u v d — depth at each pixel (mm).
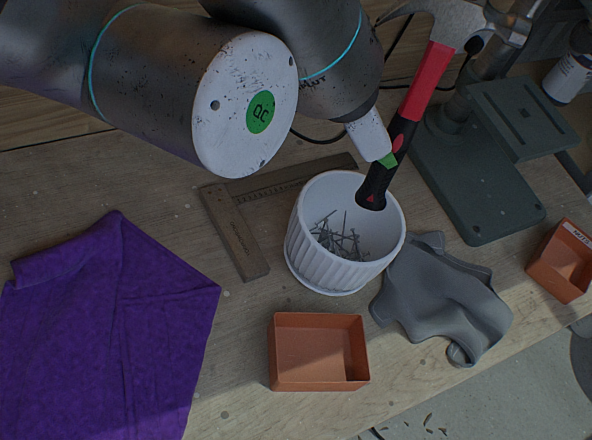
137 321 751
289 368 774
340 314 782
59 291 748
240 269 825
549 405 1872
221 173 367
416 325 821
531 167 1131
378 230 865
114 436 670
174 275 805
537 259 942
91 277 755
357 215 888
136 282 784
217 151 350
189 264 824
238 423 720
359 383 740
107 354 713
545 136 891
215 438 703
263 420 731
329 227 902
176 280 801
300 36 379
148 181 882
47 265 719
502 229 980
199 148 345
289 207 924
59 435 648
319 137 1024
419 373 823
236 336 783
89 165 871
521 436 1785
